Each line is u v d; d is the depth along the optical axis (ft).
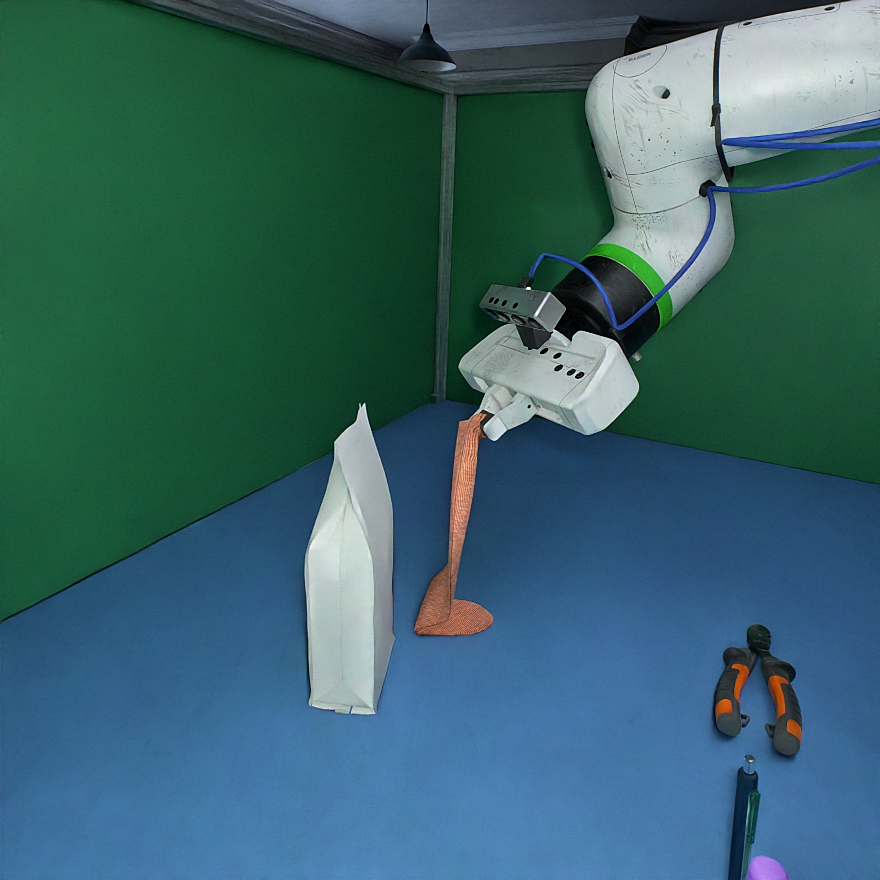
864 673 2.087
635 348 1.983
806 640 2.236
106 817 1.530
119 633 2.155
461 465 1.945
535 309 1.771
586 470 3.565
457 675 2.019
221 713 1.843
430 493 3.230
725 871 1.455
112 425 2.419
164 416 2.619
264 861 1.443
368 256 3.629
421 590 2.442
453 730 1.812
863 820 1.587
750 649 2.134
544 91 3.730
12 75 1.901
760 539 2.897
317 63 2.984
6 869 1.408
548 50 14.785
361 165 3.415
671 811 1.594
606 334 1.947
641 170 1.794
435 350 4.548
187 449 2.758
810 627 2.305
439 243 4.286
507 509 3.093
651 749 1.771
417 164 3.882
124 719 1.811
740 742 1.804
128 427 2.482
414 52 11.490
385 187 3.642
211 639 2.141
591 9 13.135
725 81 1.580
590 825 1.551
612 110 1.734
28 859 1.430
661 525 2.991
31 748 1.709
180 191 2.478
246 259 2.839
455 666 2.057
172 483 2.723
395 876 1.421
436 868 1.441
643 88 1.682
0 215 1.946
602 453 3.810
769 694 1.984
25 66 1.926
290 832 1.510
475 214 4.174
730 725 1.763
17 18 1.883
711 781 1.680
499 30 14.903
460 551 1.990
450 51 15.898
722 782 1.678
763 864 0.994
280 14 13.743
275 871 1.423
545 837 1.518
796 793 1.654
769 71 1.533
